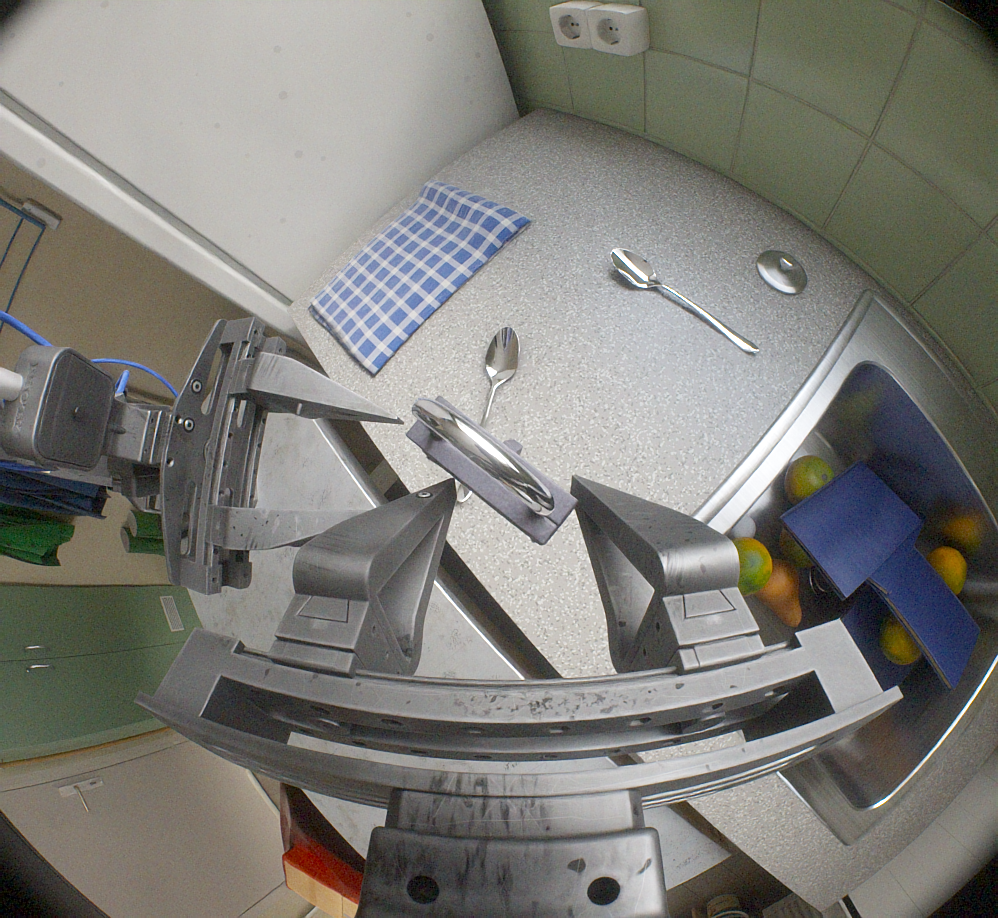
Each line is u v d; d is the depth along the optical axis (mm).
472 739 64
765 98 213
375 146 427
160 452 133
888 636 236
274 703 56
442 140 482
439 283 434
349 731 60
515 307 400
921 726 163
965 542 214
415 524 100
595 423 345
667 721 51
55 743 462
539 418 363
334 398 154
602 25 242
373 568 73
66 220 394
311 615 67
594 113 430
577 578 319
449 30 311
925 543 293
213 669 53
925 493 267
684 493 307
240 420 564
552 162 442
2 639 501
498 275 417
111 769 693
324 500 467
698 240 351
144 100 169
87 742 636
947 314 194
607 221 391
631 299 361
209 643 58
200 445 155
